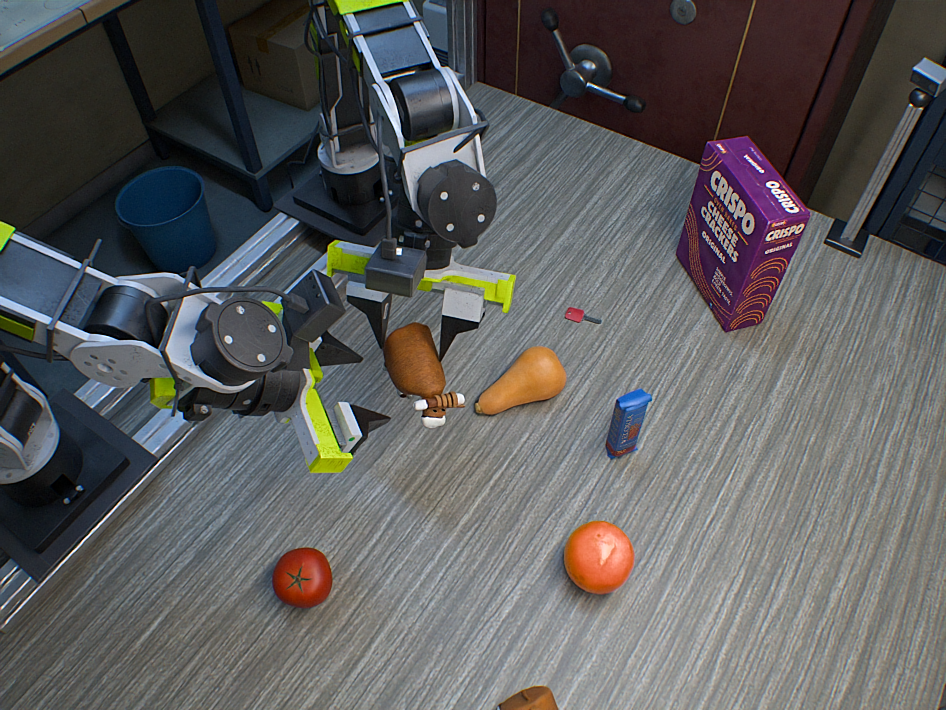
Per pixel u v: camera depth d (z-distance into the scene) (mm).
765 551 808
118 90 2307
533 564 803
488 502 848
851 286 1050
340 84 867
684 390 940
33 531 758
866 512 834
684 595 780
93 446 822
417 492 856
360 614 769
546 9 1342
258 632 757
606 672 732
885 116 1821
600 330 1000
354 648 748
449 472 871
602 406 926
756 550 809
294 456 884
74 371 1988
